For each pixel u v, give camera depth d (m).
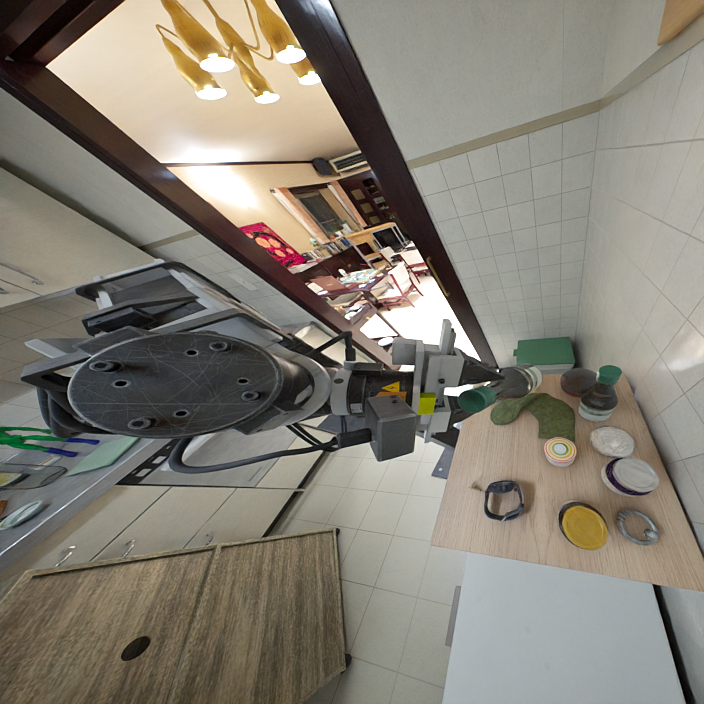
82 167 0.815
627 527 0.320
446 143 0.676
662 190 0.329
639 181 0.398
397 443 0.135
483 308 1.281
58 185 0.877
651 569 0.285
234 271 1.191
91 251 0.924
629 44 0.397
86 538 0.738
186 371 0.092
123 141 0.791
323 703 0.778
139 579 0.594
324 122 2.787
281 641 0.722
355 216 5.252
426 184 0.773
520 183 0.748
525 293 1.159
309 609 0.839
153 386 0.088
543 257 0.975
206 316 0.127
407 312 3.156
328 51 0.543
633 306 0.467
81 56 1.141
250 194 3.455
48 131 0.730
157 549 0.866
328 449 0.296
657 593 0.454
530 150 0.674
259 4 0.896
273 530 1.262
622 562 0.295
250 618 0.704
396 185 0.777
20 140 0.758
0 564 0.615
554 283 1.089
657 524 0.316
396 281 2.825
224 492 1.052
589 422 0.452
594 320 0.844
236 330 0.137
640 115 0.377
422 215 0.854
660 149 0.326
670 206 0.312
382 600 0.946
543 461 0.413
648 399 0.428
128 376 0.086
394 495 1.267
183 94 1.615
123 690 0.482
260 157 3.416
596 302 0.790
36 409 0.936
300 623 0.790
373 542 1.114
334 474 1.450
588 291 0.914
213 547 0.745
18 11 0.529
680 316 0.308
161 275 0.258
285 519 1.295
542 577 0.457
